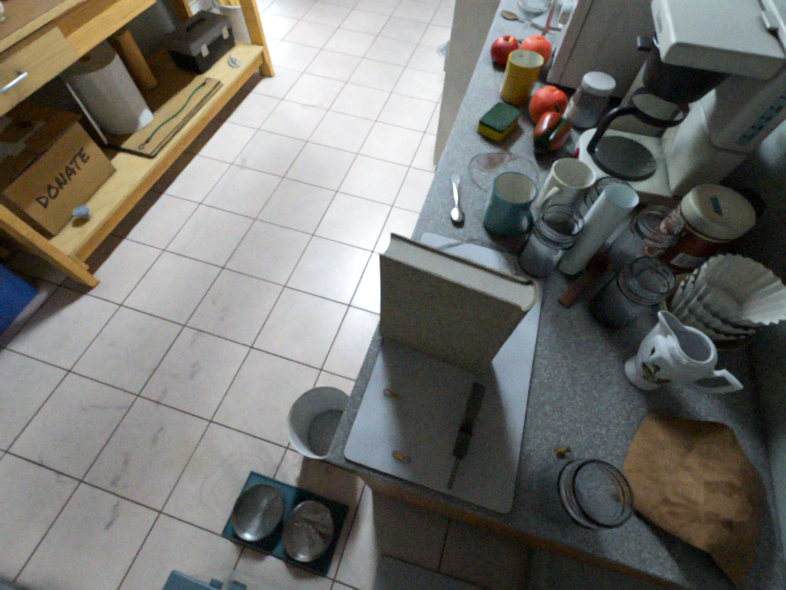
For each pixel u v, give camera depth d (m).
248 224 1.882
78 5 1.305
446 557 1.233
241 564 1.205
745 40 0.550
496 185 0.716
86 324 1.589
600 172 0.790
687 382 0.529
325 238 1.858
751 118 0.603
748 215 0.617
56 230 1.559
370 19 2.907
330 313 1.655
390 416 0.565
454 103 1.752
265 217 1.908
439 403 0.577
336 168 2.098
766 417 0.584
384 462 0.534
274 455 1.366
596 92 0.841
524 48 0.988
